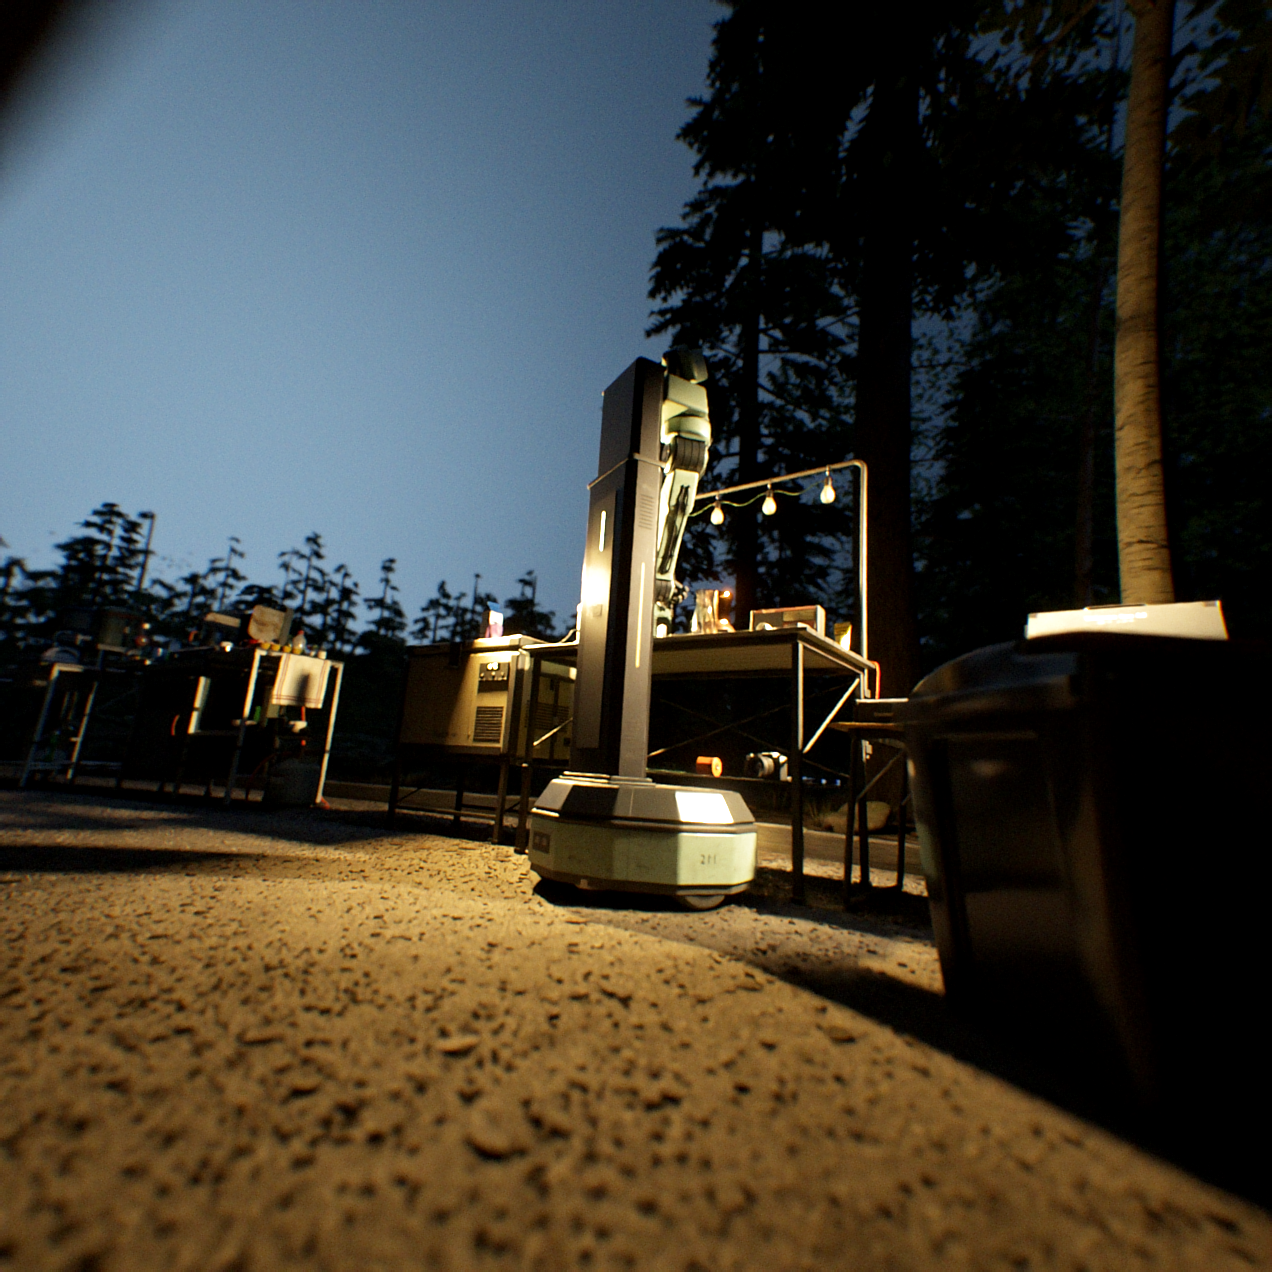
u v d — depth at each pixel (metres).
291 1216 0.498
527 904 1.481
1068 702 0.783
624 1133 0.605
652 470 1.817
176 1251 0.471
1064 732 0.808
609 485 1.875
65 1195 0.533
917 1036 0.904
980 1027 0.972
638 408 1.853
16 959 1.060
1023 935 0.898
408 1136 0.586
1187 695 0.765
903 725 1.139
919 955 1.333
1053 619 1.987
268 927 1.219
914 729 1.106
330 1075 0.681
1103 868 0.762
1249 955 0.753
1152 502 3.827
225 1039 0.766
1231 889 0.760
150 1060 0.724
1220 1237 0.600
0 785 5.385
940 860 1.038
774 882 2.066
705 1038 0.817
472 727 2.682
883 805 3.964
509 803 3.864
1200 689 0.768
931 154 5.932
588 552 1.928
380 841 2.446
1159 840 0.760
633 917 1.420
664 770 2.239
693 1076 0.718
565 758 2.801
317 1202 0.510
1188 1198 0.644
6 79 0.114
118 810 3.408
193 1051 0.736
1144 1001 0.739
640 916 1.435
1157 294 4.098
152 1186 0.535
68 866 1.834
